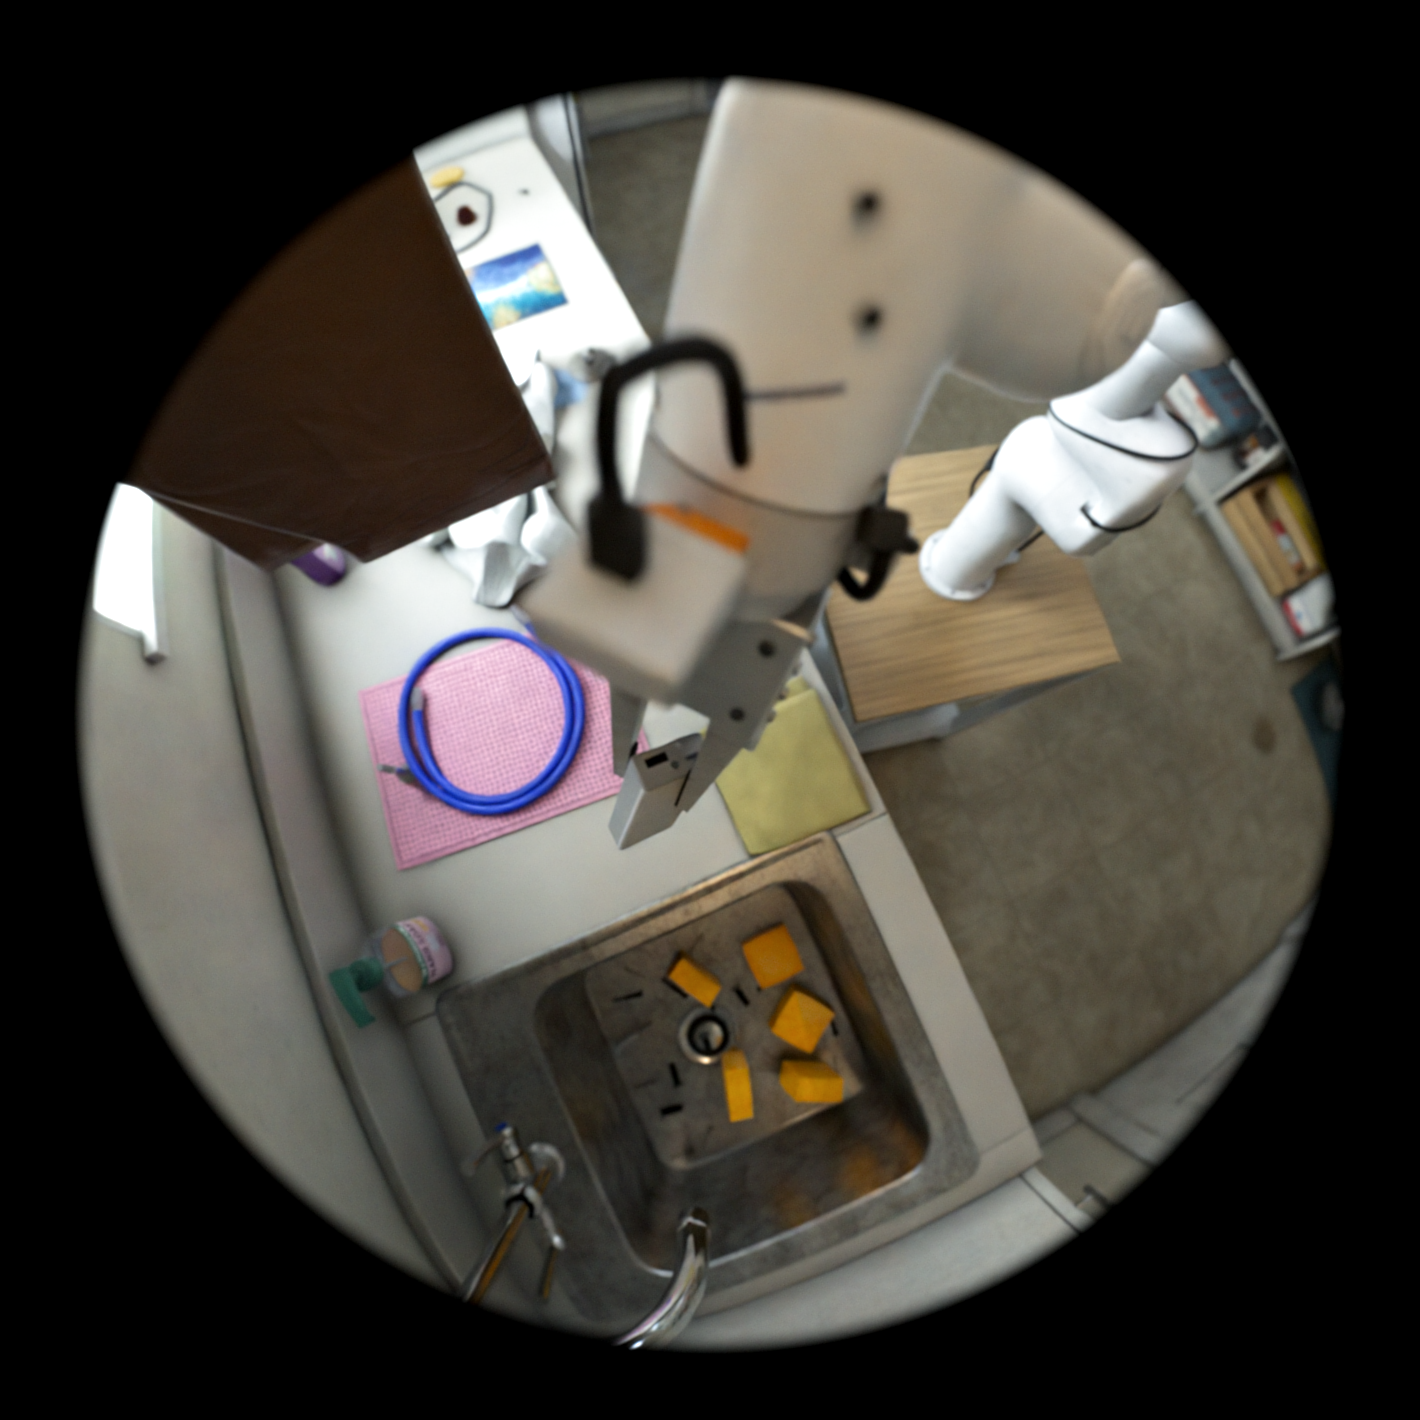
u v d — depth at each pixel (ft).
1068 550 2.017
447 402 1.135
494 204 2.802
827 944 2.360
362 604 2.268
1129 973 4.706
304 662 2.215
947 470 3.024
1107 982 4.694
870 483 0.478
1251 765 5.108
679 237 6.527
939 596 2.863
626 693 0.845
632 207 6.671
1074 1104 4.372
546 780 2.075
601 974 2.578
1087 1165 3.624
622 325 2.574
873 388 0.396
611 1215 1.781
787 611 0.606
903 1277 1.561
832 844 2.053
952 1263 1.526
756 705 0.701
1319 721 5.193
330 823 2.048
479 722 2.152
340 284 0.796
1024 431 1.950
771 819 2.055
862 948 1.981
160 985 1.098
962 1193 1.793
